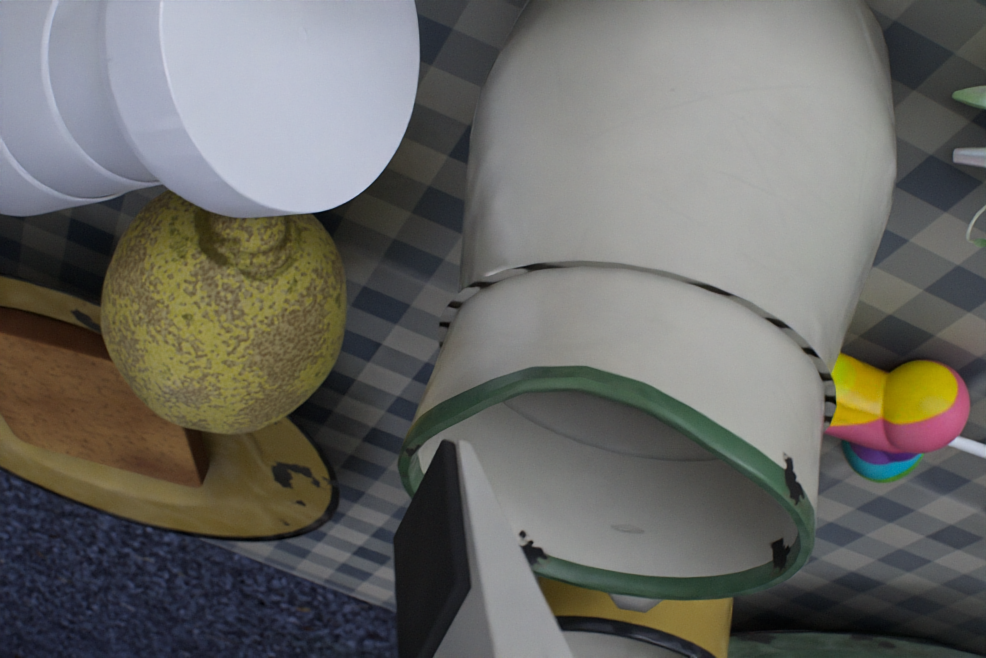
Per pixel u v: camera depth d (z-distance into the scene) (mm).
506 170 276
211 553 3168
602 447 314
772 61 267
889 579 571
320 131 291
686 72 265
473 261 277
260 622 3563
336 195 296
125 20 261
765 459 239
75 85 291
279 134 282
